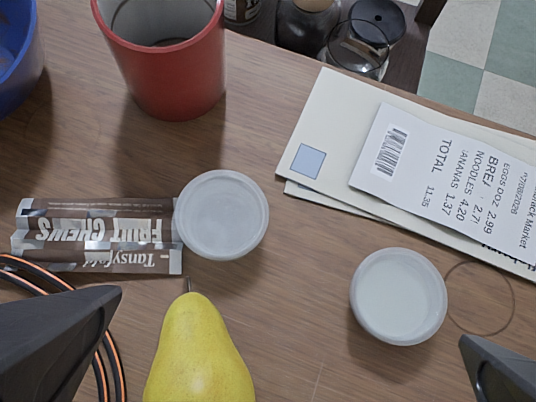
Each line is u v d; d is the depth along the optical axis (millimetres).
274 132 357
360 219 340
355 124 356
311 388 303
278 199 341
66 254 315
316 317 317
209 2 310
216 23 272
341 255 331
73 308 79
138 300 313
